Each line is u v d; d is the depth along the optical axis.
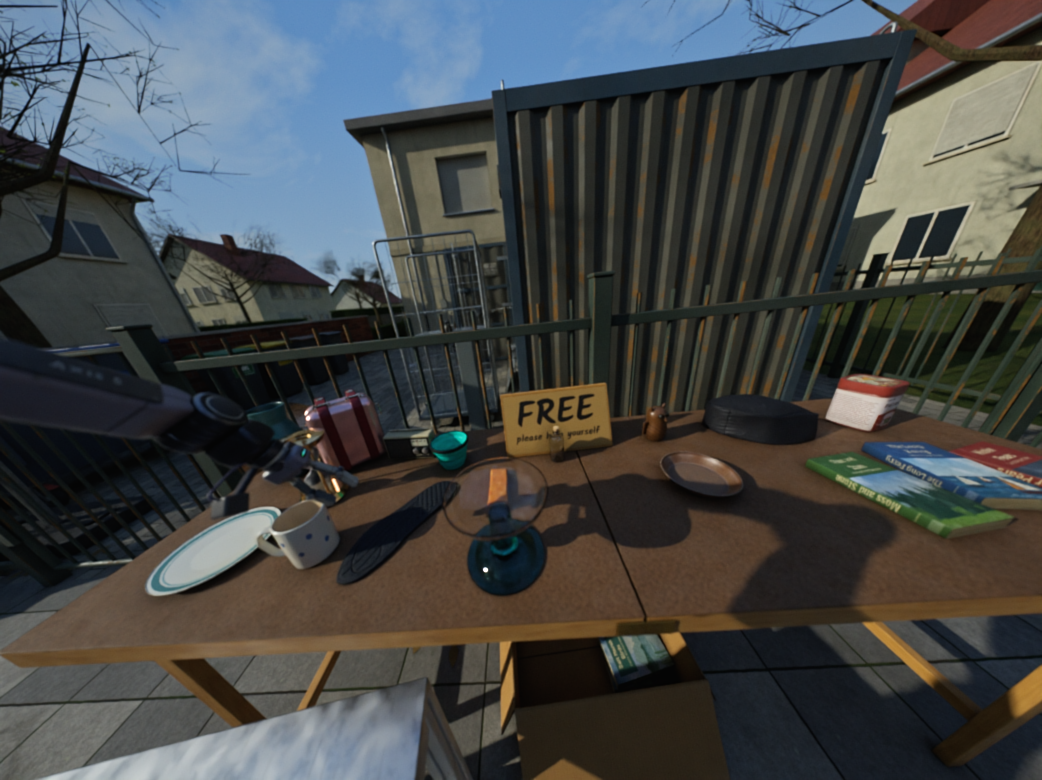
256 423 0.348
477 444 0.788
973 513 0.399
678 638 0.711
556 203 1.566
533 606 0.359
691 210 1.592
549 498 0.547
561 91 1.375
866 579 0.348
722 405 0.699
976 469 0.475
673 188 1.542
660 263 1.704
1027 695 0.478
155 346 0.861
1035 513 0.409
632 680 0.722
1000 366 0.867
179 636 0.370
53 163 3.575
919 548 0.378
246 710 0.520
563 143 1.460
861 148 1.471
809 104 1.407
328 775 0.328
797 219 1.593
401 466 0.719
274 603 0.400
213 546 0.513
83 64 3.620
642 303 1.782
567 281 1.737
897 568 0.357
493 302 4.675
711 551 0.406
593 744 0.583
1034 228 2.551
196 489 1.947
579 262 1.702
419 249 7.200
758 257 1.673
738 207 1.571
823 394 2.340
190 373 3.534
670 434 0.730
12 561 1.245
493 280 4.536
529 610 0.355
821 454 0.588
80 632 0.389
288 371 4.137
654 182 1.525
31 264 3.764
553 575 0.396
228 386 3.319
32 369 0.195
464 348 1.962
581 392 0.697
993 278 0.753
